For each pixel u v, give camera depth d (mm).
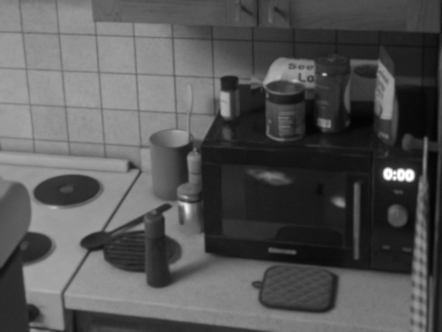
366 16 1969
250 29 2378
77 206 2382
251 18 2034
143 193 2446
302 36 2349
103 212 2348
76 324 2086
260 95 2299
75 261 2130
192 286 2018
